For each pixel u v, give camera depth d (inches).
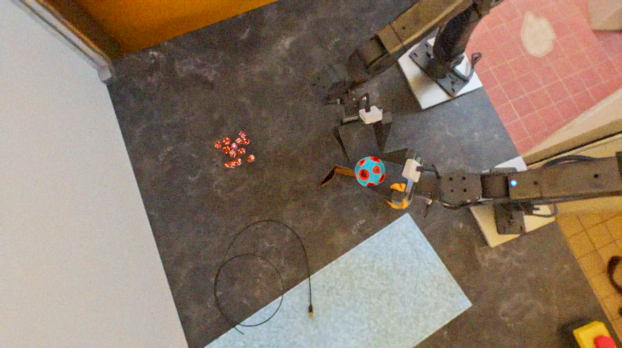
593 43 72.67
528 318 36.05
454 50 33.65
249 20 42.94
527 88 70.83
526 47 72.60
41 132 26.17
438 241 37.62
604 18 70.12
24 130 24.43
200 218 38.26
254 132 40.14
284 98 40.93
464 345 35.59
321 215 38.24
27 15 30.59
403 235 37.62
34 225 21.90
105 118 37.78
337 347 35.49
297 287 36.65
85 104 34.60
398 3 43.27
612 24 71.54
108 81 40.68
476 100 40.72
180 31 49.62
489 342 35.62
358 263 37.08
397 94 40.93
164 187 38.96
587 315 36.07
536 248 37.41
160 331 31.70
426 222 38.02
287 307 36.27
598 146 43.96
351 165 39.31
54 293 21.34
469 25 29.46
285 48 42.18
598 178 23.28
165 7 44.53
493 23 73.75
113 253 29.22
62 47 34.56
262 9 43.23
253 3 51.45
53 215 23.94
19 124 24.17
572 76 71.28
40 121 26.57
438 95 40.15
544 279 36.79
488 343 35.61
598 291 63.14
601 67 71.62
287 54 42.02
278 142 39.89
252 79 41.42
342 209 38.36
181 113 40.65
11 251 19.50
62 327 20.92
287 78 41.42
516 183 26.71
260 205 38.50
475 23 29.54
